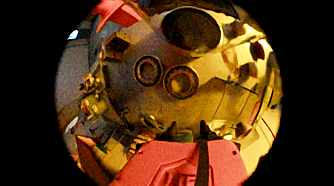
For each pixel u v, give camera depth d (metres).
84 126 0.366
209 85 0.145
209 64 0.124
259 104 0.094
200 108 0.178
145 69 0.162
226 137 0.187
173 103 0.189
